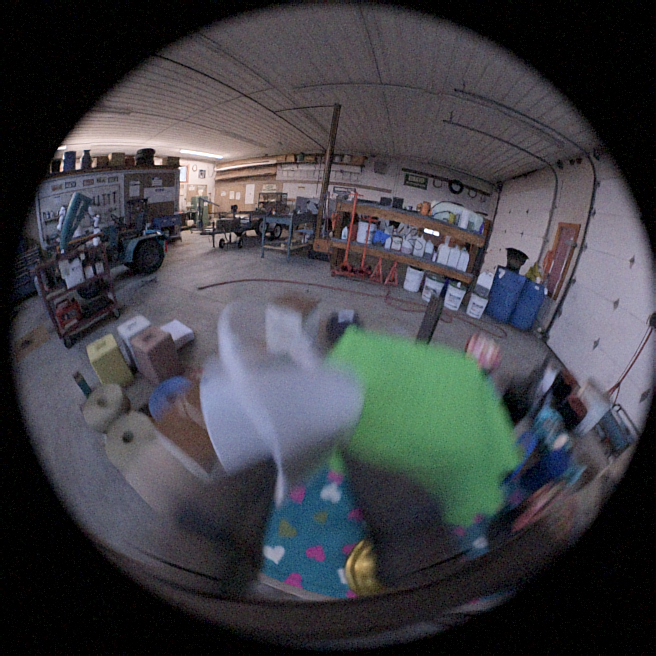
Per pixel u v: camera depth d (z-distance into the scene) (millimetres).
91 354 642
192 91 1806
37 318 1031
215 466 58
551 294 2531
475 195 5724
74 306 1046
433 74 1385
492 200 5464
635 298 742
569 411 261
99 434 440
